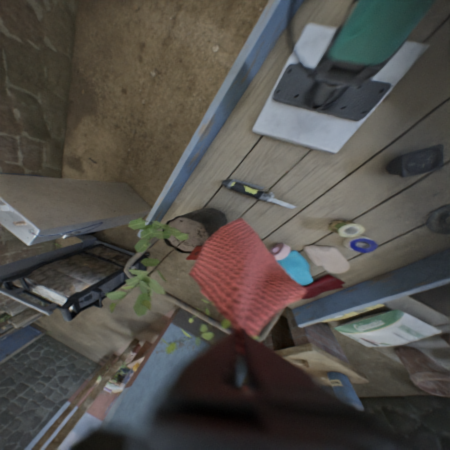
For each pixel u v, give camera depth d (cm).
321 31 24.2
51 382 405.9
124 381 225.2
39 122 111.3
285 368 5.2
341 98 26.3
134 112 107.1
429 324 71.6
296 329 114.4
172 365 140.1
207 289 13.9
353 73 17.9
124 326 286.7
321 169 33.8
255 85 30.4
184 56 86.1
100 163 134.5
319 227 39.7
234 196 42.0
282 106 29.5
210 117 29.0
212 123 30.8
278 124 31.0
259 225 43.9
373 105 25.7
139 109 105.4
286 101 28.4
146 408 110.9
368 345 80.0
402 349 79.8
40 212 70.7
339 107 26.9
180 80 91.7
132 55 92.4
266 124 31.5
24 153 118.0
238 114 33.3
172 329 168.0
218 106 28.1
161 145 112.7
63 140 131.5
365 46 14.2
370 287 40.4
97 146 127.4
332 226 37.1
